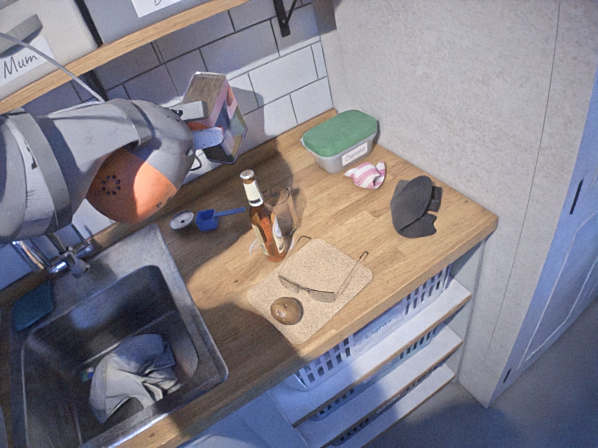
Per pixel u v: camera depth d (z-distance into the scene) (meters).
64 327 0.899
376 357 0.943
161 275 0.944
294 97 1.100
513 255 0.813
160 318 1.029
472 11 0.586
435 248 0.775
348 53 0.970
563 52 0.486
